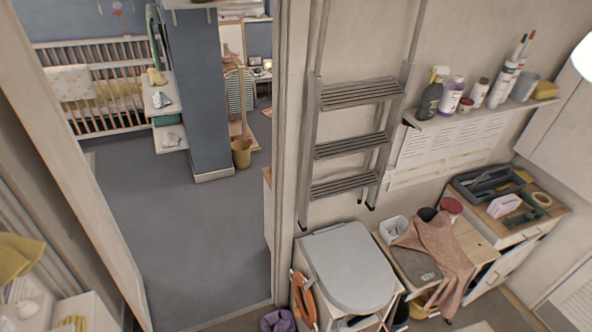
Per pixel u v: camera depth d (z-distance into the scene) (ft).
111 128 11.757
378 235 5.636
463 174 6.575
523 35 4.227
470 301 7.041
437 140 5.398
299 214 4.876
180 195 9.456
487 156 6.412
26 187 3.617
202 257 7.940
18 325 2.860
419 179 5.959
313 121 3.682
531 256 7.063
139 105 10.610
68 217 4.586
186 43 7.285
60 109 4.447
